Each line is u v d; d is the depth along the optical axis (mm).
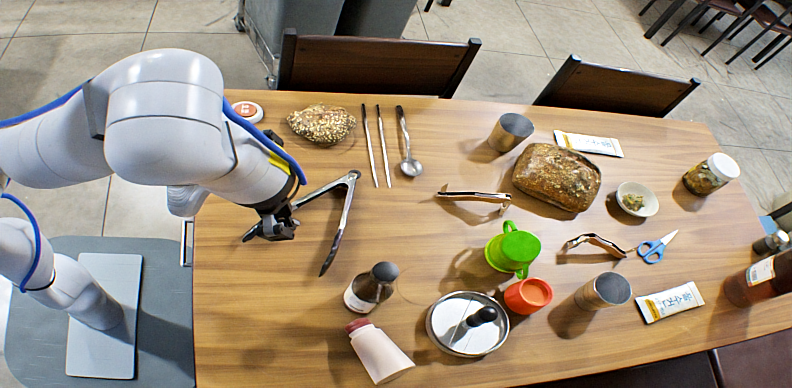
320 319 726
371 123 962
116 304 968
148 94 265
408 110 1006
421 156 946
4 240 474
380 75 1018
